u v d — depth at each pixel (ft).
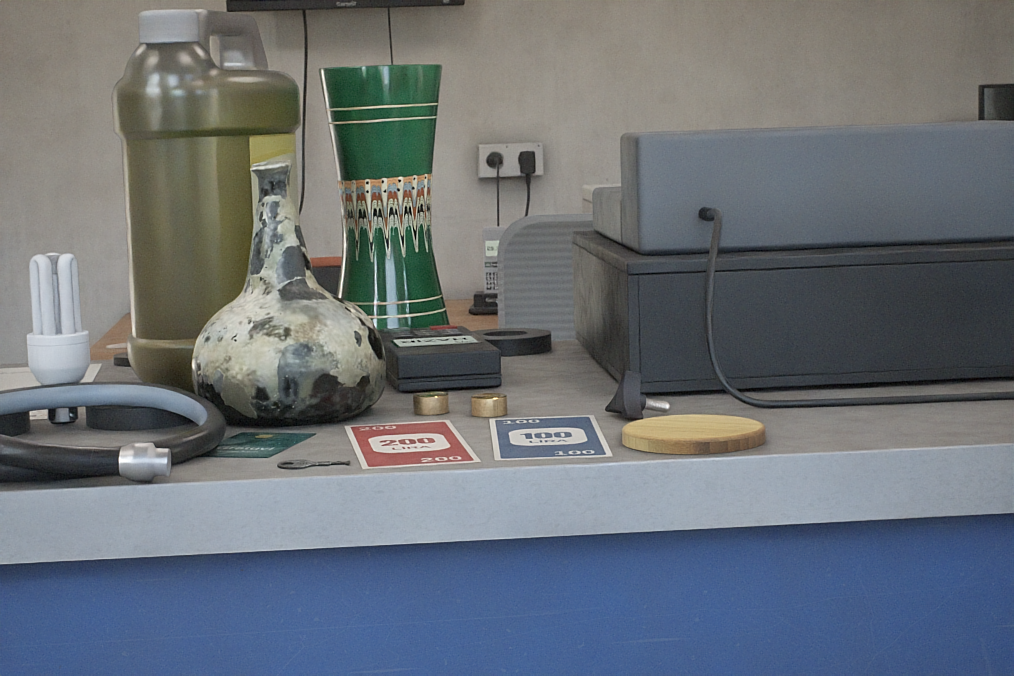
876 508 3.805
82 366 4.398
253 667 3.853
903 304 4.580
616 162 13.742
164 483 3.690
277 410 4.261
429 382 4.754
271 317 4.289
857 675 3.961
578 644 3.904
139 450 3.686
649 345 4.541
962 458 3.808
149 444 3.701
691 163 4.628
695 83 13.721
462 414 4.411
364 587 3.852
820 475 3.787
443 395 4.421
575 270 5.551
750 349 4.562
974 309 4.596
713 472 3.769
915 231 4.695
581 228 9.882
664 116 13.731
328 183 13.590
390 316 5.309
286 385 4.246
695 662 3.929
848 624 3.946
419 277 5.351
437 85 5.343
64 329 4.382
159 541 3.694
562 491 3.748
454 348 4.826
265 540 3.711
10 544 3.670
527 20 13.567
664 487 3.764
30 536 3.672
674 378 4.555
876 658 3.960
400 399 4.665
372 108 5.241
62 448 3.694
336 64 13.494
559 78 13.636
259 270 4.386
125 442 4.183
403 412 4.467
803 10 13.722
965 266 4.581
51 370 4.365
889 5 13.769
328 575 3.843
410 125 5.278
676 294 4.531
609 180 13.754
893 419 4.157
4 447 3.695
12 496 3.660
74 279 4.405
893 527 3.929
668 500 3.768
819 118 13.826
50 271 4.358
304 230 13.616
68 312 4.377
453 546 3.857
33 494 3.662
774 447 3.876
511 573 3.874
